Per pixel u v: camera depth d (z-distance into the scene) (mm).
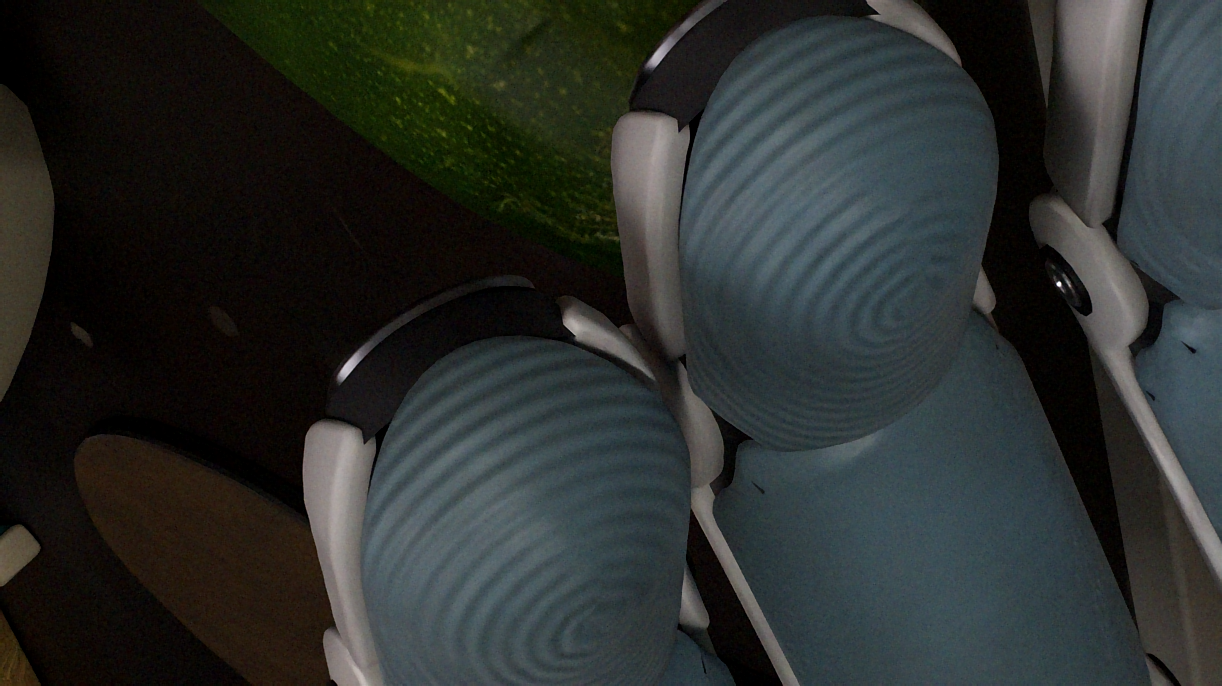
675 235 98
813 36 94
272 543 501
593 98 232
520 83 235
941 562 113
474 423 91
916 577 113
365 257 403
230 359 468
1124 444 368
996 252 304
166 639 611
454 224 377
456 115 241
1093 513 344
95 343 508
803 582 114
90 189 457
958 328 106
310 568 497
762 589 117
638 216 98
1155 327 111
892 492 111
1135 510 377
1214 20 91
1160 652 398
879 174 93
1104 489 344
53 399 548
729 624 406
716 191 94
